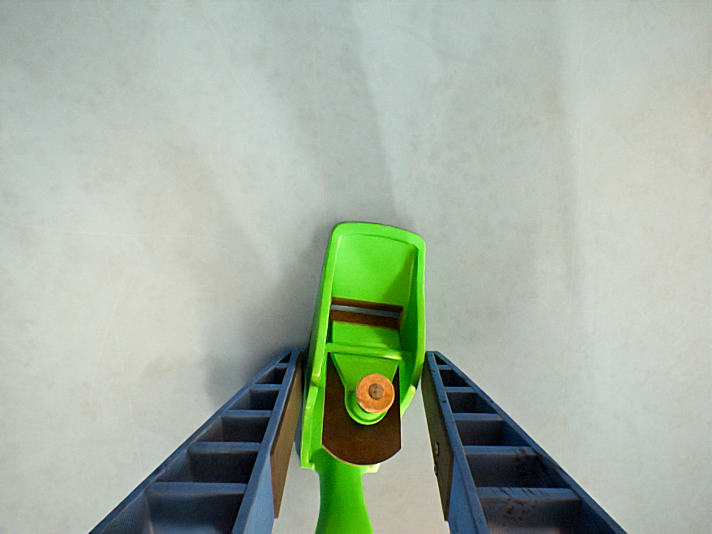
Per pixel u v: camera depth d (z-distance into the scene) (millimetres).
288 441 125
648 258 177
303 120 150
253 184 151
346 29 148
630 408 186
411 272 160
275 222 154
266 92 147
